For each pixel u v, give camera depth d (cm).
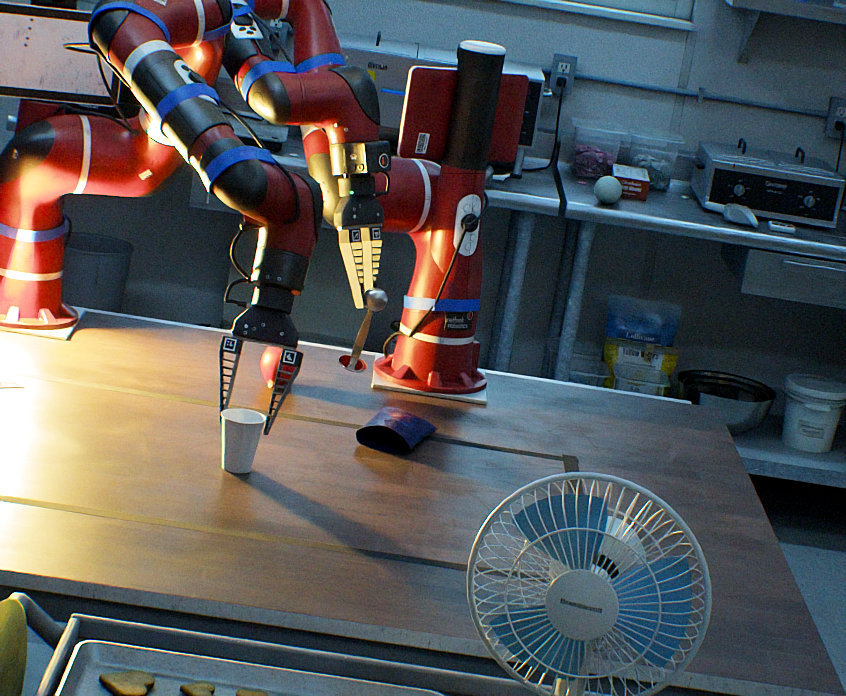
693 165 628.2
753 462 595.6
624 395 395.7
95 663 254.0
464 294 375.4
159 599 269.5
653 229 573.7
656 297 643.0
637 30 622.5
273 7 377.0
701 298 642.8
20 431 321.6
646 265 640.3
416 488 324.8
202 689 249.5
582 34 623.1
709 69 625.1
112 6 329.7
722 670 273.4
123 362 365.5
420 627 271.6
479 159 370.9
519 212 625.4
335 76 347.2
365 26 623.7
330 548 294.0
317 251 632.6
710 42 623.1
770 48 623.2
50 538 281.3
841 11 590.4
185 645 260.9
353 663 261.1
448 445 348.5
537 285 642.7
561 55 619.6
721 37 622.6
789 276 577.4
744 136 630.0
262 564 284.2
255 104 347.0
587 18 621.9
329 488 318.4
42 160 361.9
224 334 393.3
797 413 609.2
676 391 650.5
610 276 641.6
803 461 600.5
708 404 604.1
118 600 269.6
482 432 358.6
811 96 626.6
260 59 349.7
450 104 370.6
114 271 600.0
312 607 272.4
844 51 623.0
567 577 224.2
